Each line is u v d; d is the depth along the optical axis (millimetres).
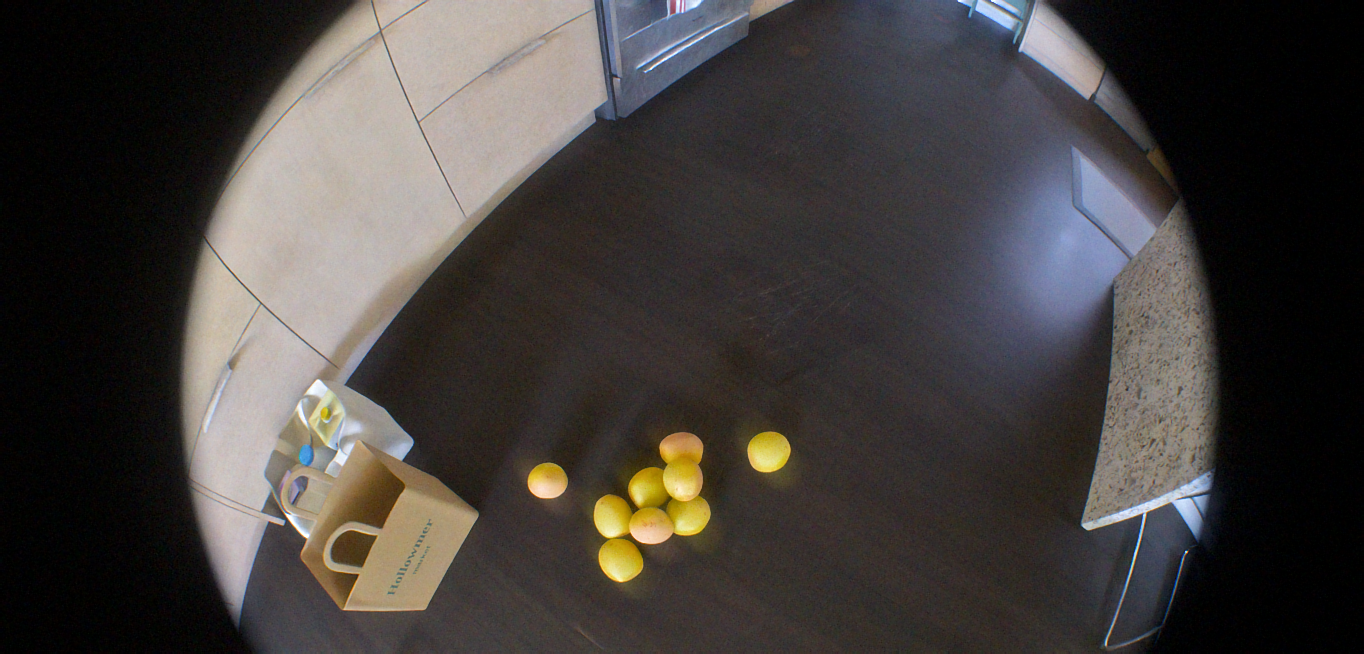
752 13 1620
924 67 1588
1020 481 941
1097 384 1038
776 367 1037
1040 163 1391
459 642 805
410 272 977
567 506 922
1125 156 1601
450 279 1120
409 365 1030
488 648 806
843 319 1084
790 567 884
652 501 877
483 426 979
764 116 1360
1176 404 640
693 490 836
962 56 1703
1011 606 834
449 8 589
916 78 1535
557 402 1001
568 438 973
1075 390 1029
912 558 886
